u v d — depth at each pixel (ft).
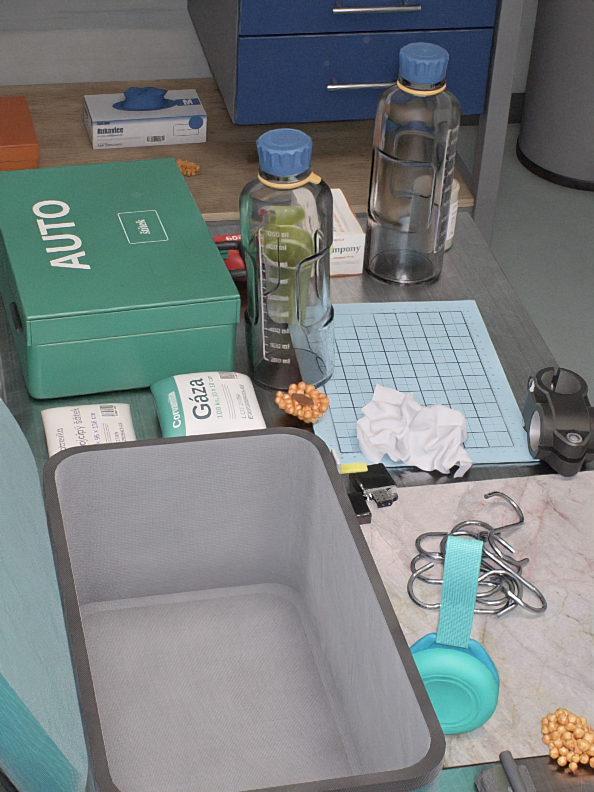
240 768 4.437
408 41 10.629
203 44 11.646
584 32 12.162
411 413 5.731
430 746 3.793
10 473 4.148
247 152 11.762
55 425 5.531
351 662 4.491
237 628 4.868
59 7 12.353
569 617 5.012
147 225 6.081
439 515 5.368
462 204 11.401
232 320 5.784
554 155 12.774
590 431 5.518
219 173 11.490
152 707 4.598
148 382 5.834
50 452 5.447
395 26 10.552
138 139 11.711
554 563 5.208
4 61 12.502
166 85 12.565
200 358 5.837
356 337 6.171
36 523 4.175
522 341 6.229
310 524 4.821
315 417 5.696
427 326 6.257
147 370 5.804
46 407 5.735
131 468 4.666
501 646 4.895
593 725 4.660
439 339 6.190
